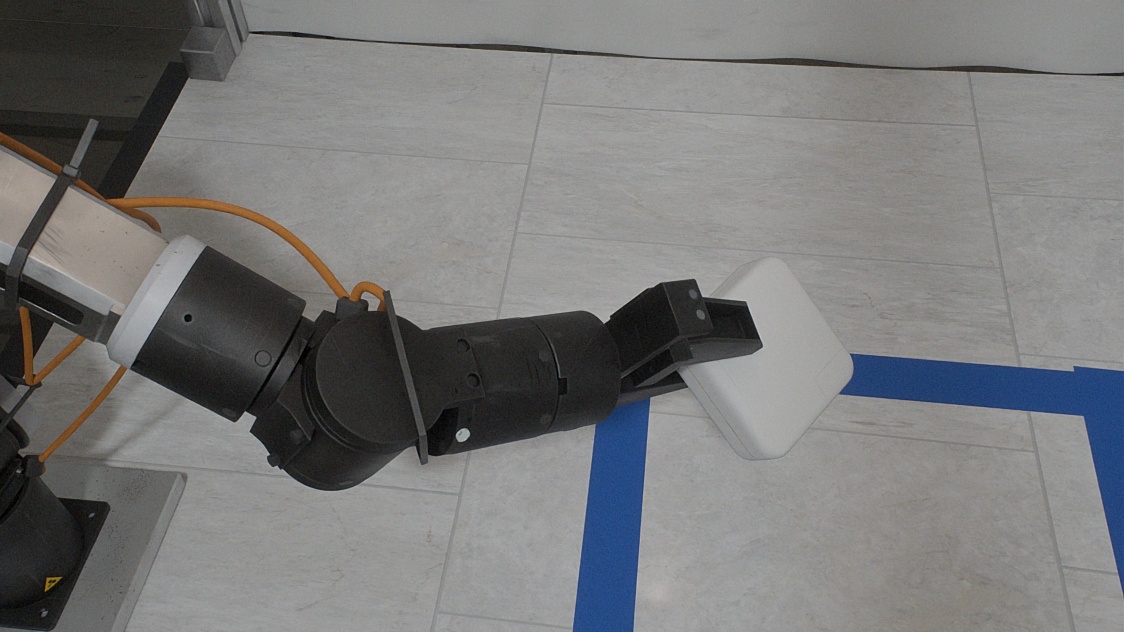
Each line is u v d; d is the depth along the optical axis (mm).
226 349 414
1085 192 930
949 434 782
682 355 491
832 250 900
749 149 984
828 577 715
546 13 1061
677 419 798
